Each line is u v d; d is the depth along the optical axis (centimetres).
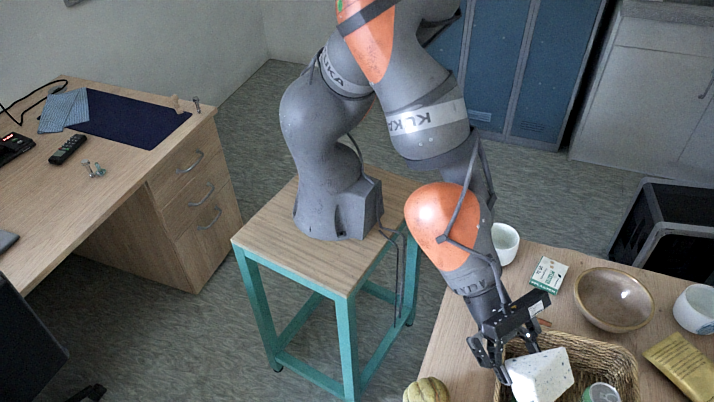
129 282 222.9
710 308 116.7
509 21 240.5
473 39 253.2
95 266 230.3
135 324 206.8
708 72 215.7
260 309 158.0
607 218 242.7
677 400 103.1
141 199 175.9
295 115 110.7
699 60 213.9
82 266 230.6
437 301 210.6
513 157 279.2
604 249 228.6
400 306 159.9
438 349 113.2
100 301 215.9
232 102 330.0
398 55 75.2
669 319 117.1
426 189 83.3
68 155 169.0
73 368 193.1
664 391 104.6
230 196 219.4
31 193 156.9
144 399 183.2
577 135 263.2
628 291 118.8
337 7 77.0
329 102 110.1
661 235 177.3
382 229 137.8
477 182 89.7
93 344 200.5
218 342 199.5
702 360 104.3
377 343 197.0
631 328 107.9
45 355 133.3
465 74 268.0
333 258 130.7
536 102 263.4
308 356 193.8
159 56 265.4
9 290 115.9
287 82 346.8
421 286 216.5
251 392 183.9
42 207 152.0
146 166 165.1
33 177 162.7
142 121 183.9
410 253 170.1
